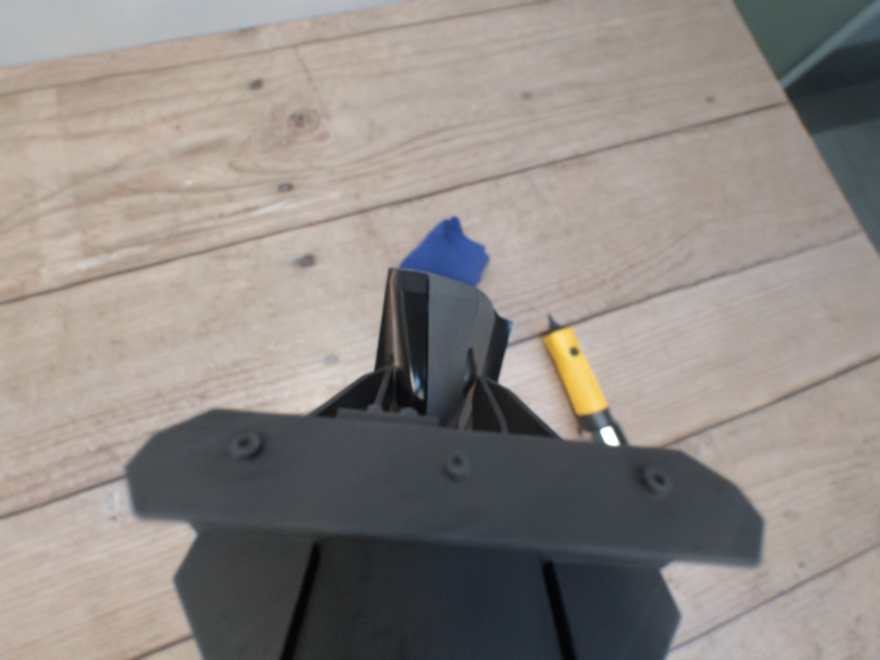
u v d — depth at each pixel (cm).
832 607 41.5
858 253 51.9
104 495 36.8
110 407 38.5
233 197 44.6
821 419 46.1
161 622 35.1
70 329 39.7
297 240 44.3
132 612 35.1
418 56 51.5
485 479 5.5
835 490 44.3
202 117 46.4
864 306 50.2
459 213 47.1
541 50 53.9
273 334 41.7
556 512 5.1
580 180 49.9
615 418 43.5
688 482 5.9
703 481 5.9
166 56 47.7
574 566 7.3
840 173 156.0
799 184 53.4
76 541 35.8
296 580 6.6
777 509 43.2
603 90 53.5
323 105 48.4
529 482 5.5
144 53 47.5
